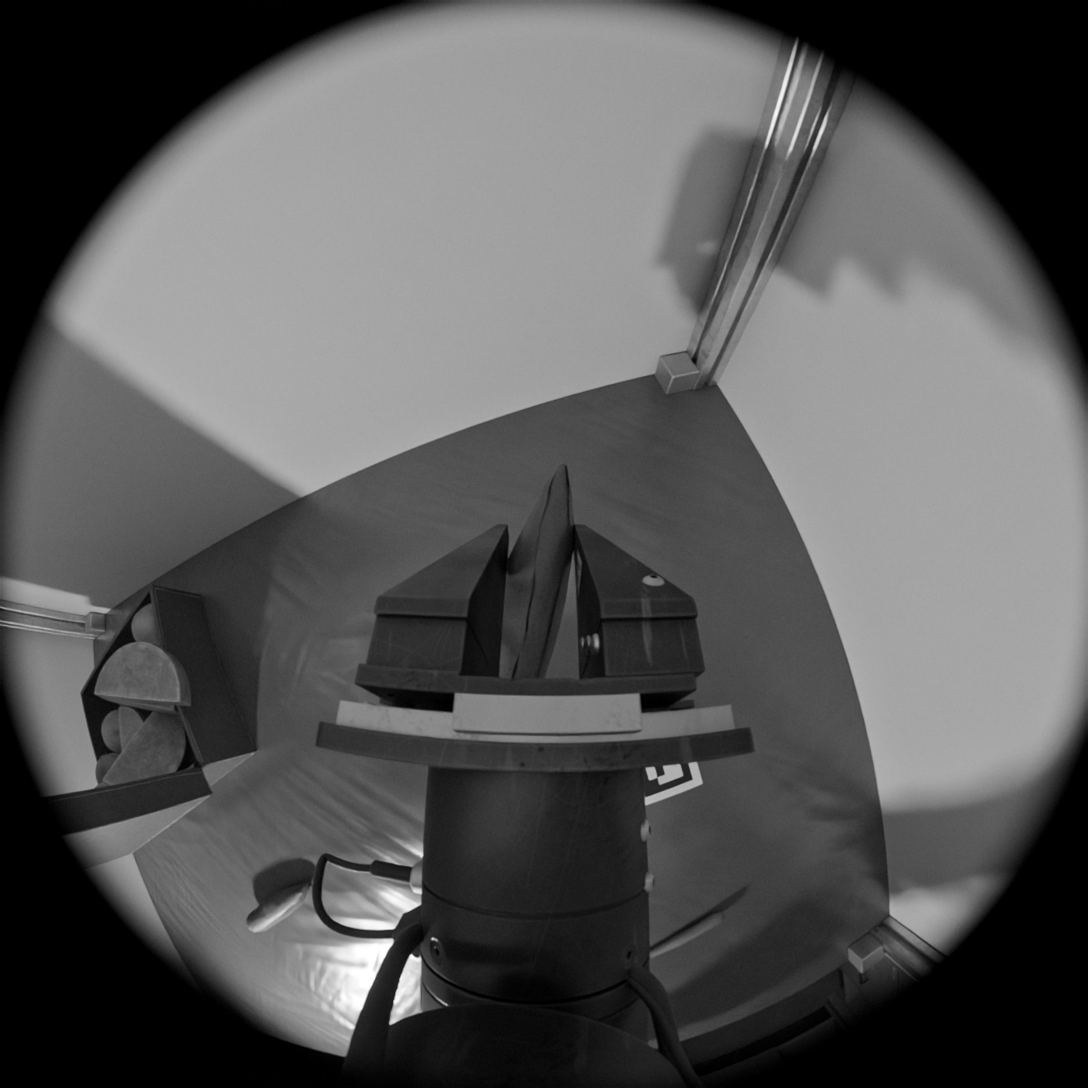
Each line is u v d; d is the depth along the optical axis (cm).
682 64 9.0
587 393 42.3
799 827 27.8
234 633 36.6
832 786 28.7
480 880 5.5
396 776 31.9
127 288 9.8
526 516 38.5
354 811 30.7
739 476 38.6
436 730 7.2
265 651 35.8
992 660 14.2
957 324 11.3
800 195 16.2
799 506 35.1
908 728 23.4
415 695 7.7
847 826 26.9
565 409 41.8
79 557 24.7
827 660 32.6
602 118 12.9
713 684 33.0
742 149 15.1
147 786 16.3
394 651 8.0
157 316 12.9
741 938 24.2
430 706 8.9
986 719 14.3
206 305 14.8
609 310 30.7
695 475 38.8
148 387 16.7
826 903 24.0
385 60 6.7
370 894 27.7
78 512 20.1
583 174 16.9
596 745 6.6
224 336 17.8
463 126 11.9
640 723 6.9
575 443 40.5
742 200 19.3
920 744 21.6
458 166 14.4
